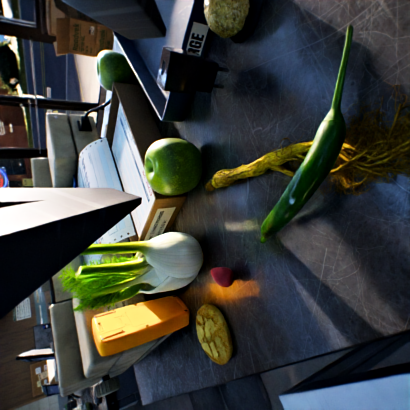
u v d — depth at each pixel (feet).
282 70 0.804
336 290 0.731
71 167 2.130
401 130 0.558
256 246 0.983
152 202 1.464
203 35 1.053
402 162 0.565
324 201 0.733
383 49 0.578
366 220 0.645
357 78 0.628
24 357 5.150
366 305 0.667
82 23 8.820
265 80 0.864
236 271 1.101
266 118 0.877
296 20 0.747
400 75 0.557
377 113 0.594
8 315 25.060
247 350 1.095
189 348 1.559
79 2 0.169
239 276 1.088
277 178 0.865
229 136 1.047
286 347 0.911
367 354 2.057
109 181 1.785
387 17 0.565
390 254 0.609
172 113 1.264
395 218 0.593
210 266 1.268
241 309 1.100
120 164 1.905
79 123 2.276
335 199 0.706
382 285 0.630
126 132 1.715
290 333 0.889
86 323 1.492
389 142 0.568
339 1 0.644
